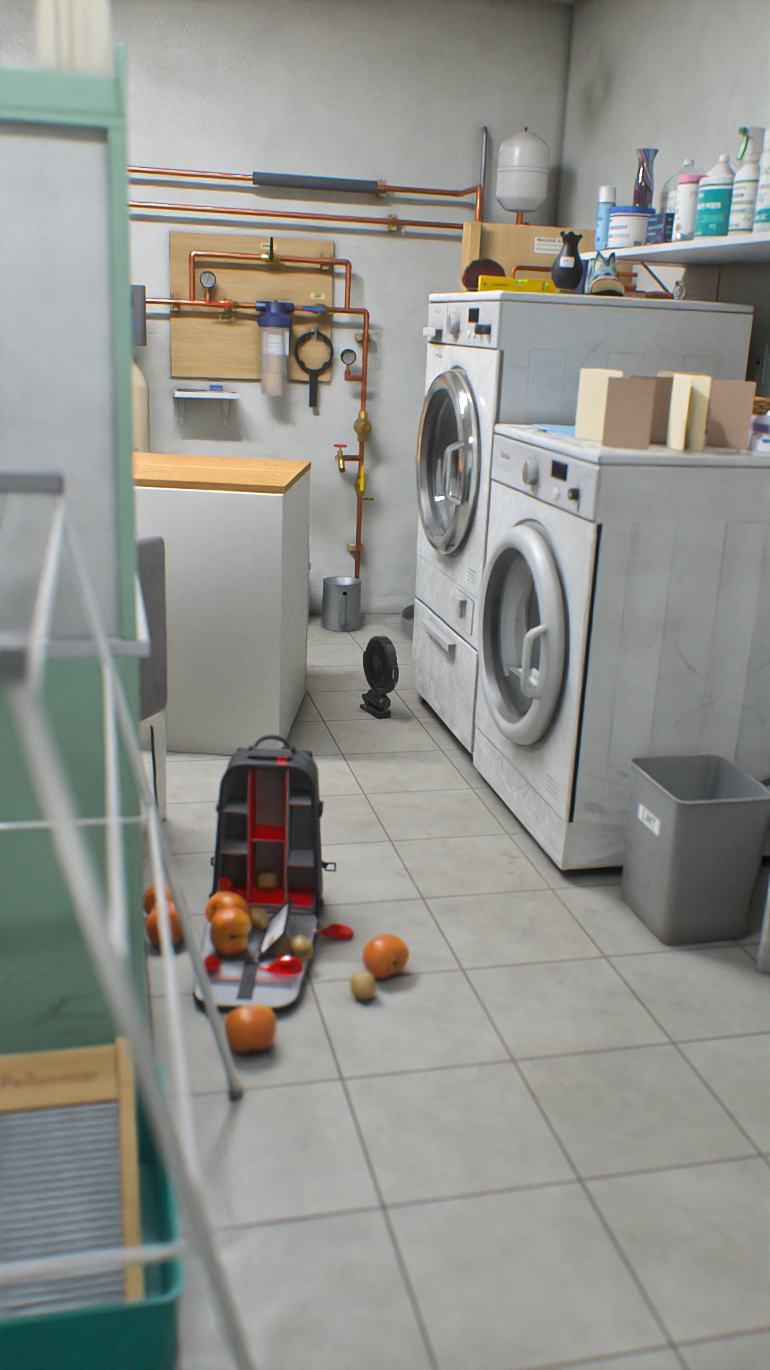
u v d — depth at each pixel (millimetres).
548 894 2658
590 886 2706
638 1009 2221
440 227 4658
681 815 2360
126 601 1691
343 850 2831
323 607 4846
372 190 4544
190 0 4289
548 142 4736
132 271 4517
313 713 3808
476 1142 1838
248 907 2370
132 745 1693
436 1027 2134
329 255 4650
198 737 3397
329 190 4522
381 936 2286
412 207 4688
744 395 2640
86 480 1639
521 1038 2113
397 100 4556
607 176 4342
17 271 1539
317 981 2265
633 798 2556
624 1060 2063
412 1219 1673
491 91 4626
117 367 1593
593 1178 1771
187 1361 1429
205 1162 1767
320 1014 2157
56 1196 1531
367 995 2194
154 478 3221
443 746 3564
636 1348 1477
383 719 3782
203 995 1844
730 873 2432
